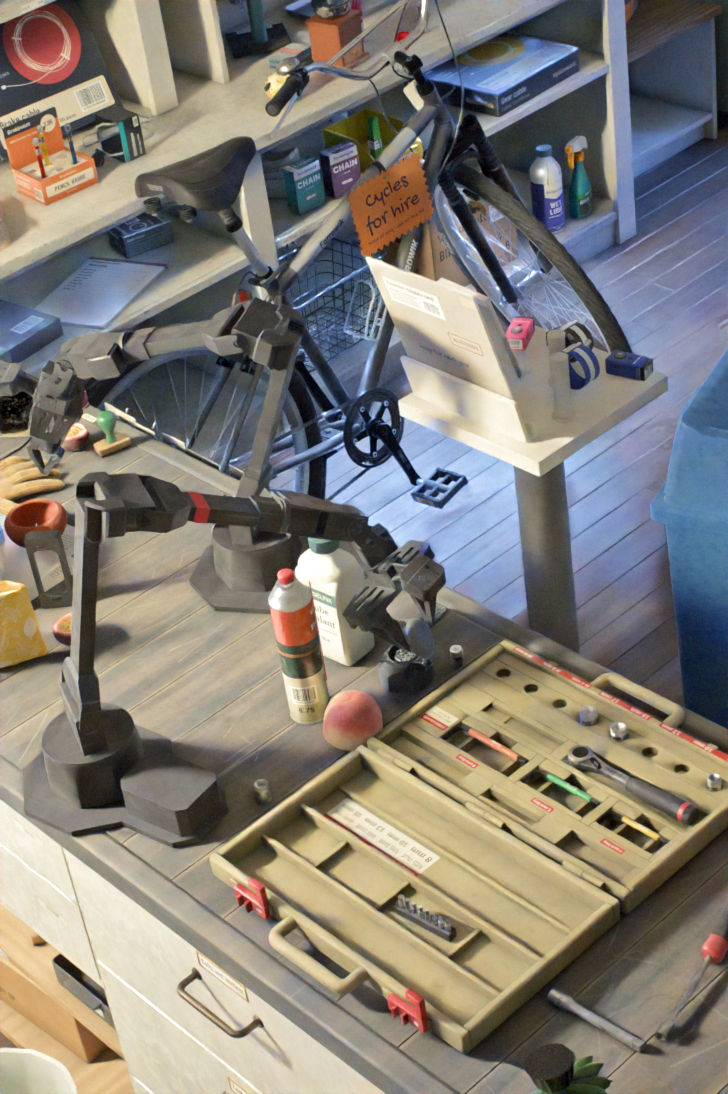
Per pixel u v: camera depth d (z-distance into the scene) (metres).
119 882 2.516
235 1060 2.562
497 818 2.429
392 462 4.813
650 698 2.584
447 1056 2.193
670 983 2.236
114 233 4.707
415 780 2.511
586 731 2.555
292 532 2.538
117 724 2.609
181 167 3.961
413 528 4.574
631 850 2.372
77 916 2.782
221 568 2.948
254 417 4.876
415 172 4.334
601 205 5.563
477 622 2.825
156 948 2.578
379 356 4.402
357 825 2.502
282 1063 2.443
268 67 4.810
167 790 2.532
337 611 2.713
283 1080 2.469
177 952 2.527
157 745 2.677
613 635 4.159
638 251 5.524
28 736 2.745
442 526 4.565
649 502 4.535
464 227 4.555
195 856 2.506
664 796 2.415
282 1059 2.437
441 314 2.698
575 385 2.818
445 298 2.656
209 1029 2.578
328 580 2.692
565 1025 2.207
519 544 4.468
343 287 5.210
